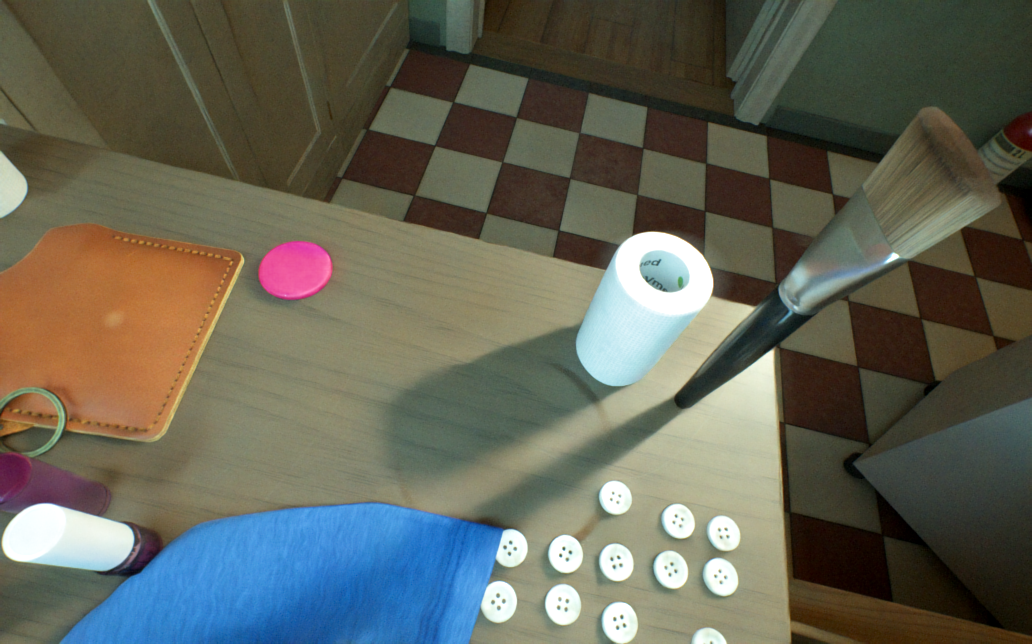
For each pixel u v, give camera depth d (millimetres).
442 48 1713
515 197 1429
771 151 1654
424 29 1670
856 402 1237
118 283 262
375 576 211
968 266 1505
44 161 303
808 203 1556
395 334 275
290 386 254
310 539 220
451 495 238
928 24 1381
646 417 268
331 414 250
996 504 872
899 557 1068
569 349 283
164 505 222
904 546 1081
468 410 259
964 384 1065
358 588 205
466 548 222
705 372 238
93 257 268
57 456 227
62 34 576
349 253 296
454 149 1492
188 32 749
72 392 234
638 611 224
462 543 224
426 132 1512
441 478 241
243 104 917
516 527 234
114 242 277
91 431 230
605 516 241
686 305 213
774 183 1582
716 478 257
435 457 246
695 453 262
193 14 751
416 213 1361
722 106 1738
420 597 214
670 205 1484
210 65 811
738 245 1440
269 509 226
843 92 1579
